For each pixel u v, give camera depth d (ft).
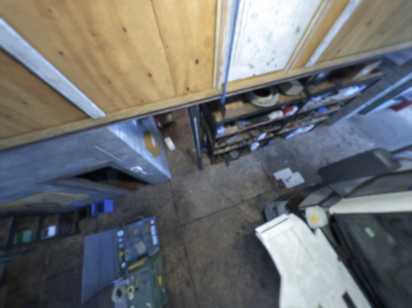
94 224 11.272
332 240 5.505
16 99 2.923
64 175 6.186
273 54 4.138
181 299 9.269
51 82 2.775
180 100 4.455
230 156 13.994
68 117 3.699
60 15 2.131
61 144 4.522
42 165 5.114
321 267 4.393
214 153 11.247
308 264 4.361
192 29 2.879
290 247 4.545
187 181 12.914
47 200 7.781
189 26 2.816
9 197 6.275
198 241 10.765
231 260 10.233
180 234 10.974
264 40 3.630
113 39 2.595
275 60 4.390
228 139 10.314
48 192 7.027
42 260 10.193
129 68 3.135
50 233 9.183
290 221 5.209
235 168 13.516
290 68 4.813
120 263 8.481
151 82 3.616
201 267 10.041
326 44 4.389
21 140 3.782
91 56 2.709
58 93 3.096
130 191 12.479
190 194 12.379
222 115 7.287
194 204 11.997
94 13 2.230
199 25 2.859
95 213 10.884
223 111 6.934
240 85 4.779
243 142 11.167
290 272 4.154
